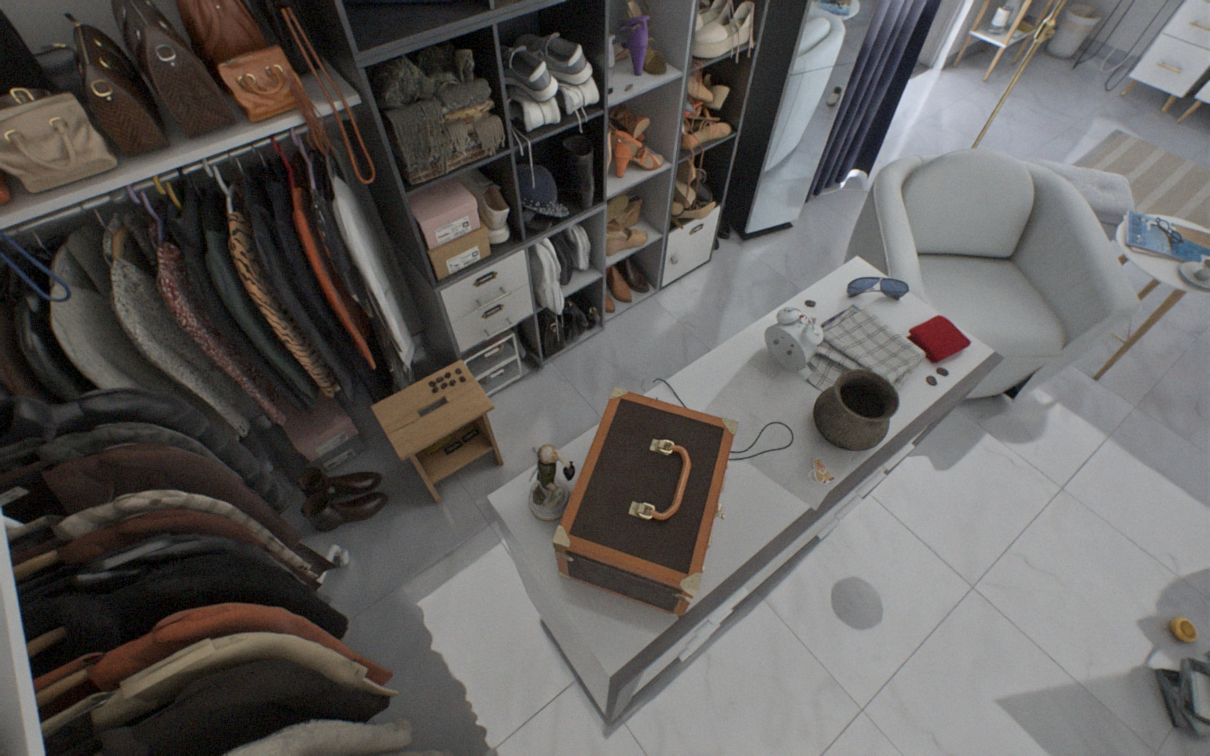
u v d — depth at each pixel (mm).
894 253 1980
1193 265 2046
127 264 1302
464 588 1954
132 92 1095
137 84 1145
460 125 1473
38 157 1042
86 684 825
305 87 1311
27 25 1182
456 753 1684
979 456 2245
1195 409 2371
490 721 1730
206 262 1340
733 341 1324
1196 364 2504
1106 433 2305
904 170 2200
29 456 1005
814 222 3036
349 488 2115
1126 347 2304
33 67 1096
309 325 1575
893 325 1353
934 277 2199
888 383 1096
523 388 2425
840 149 2972
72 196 1096
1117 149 3411
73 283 1318
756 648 1848
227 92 1290
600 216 2084
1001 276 2220
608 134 1919
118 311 1260
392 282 1917
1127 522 2092
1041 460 2236
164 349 1386
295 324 1642
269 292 1500
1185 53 3394
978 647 1851
